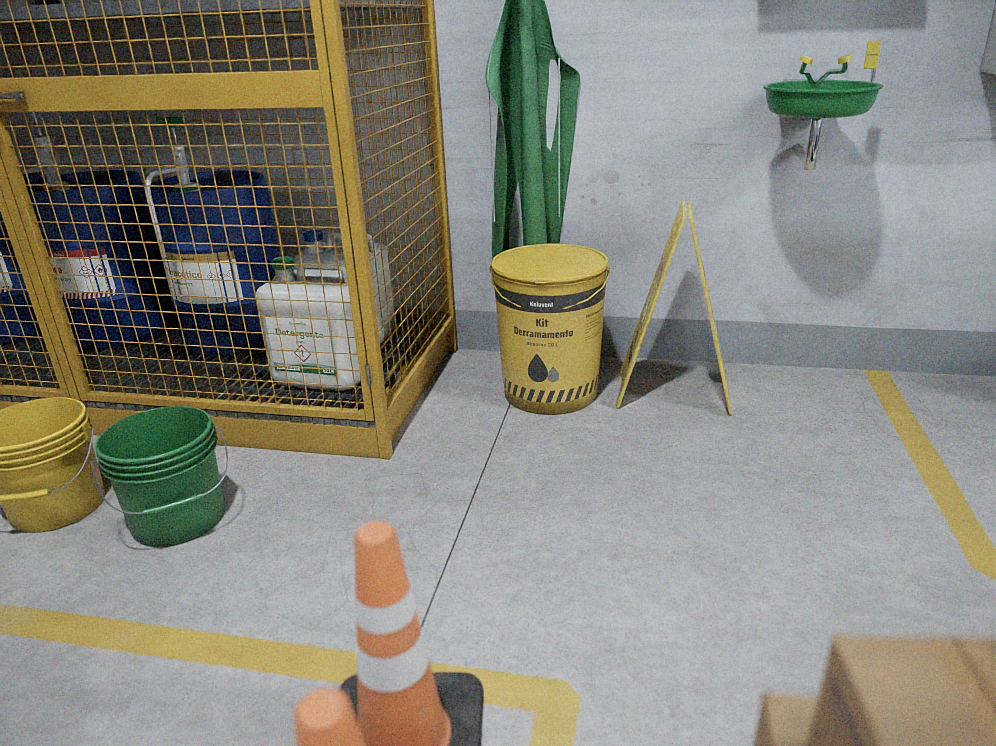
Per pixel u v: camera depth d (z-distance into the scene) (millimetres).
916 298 2377
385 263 2526
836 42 2109
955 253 2294
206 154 2642
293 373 2233
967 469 1959
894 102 2146
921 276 2344
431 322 2728
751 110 2230
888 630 1466
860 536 1728
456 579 1642
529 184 2323
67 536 1831
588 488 1940
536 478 1991
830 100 1849
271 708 1349
